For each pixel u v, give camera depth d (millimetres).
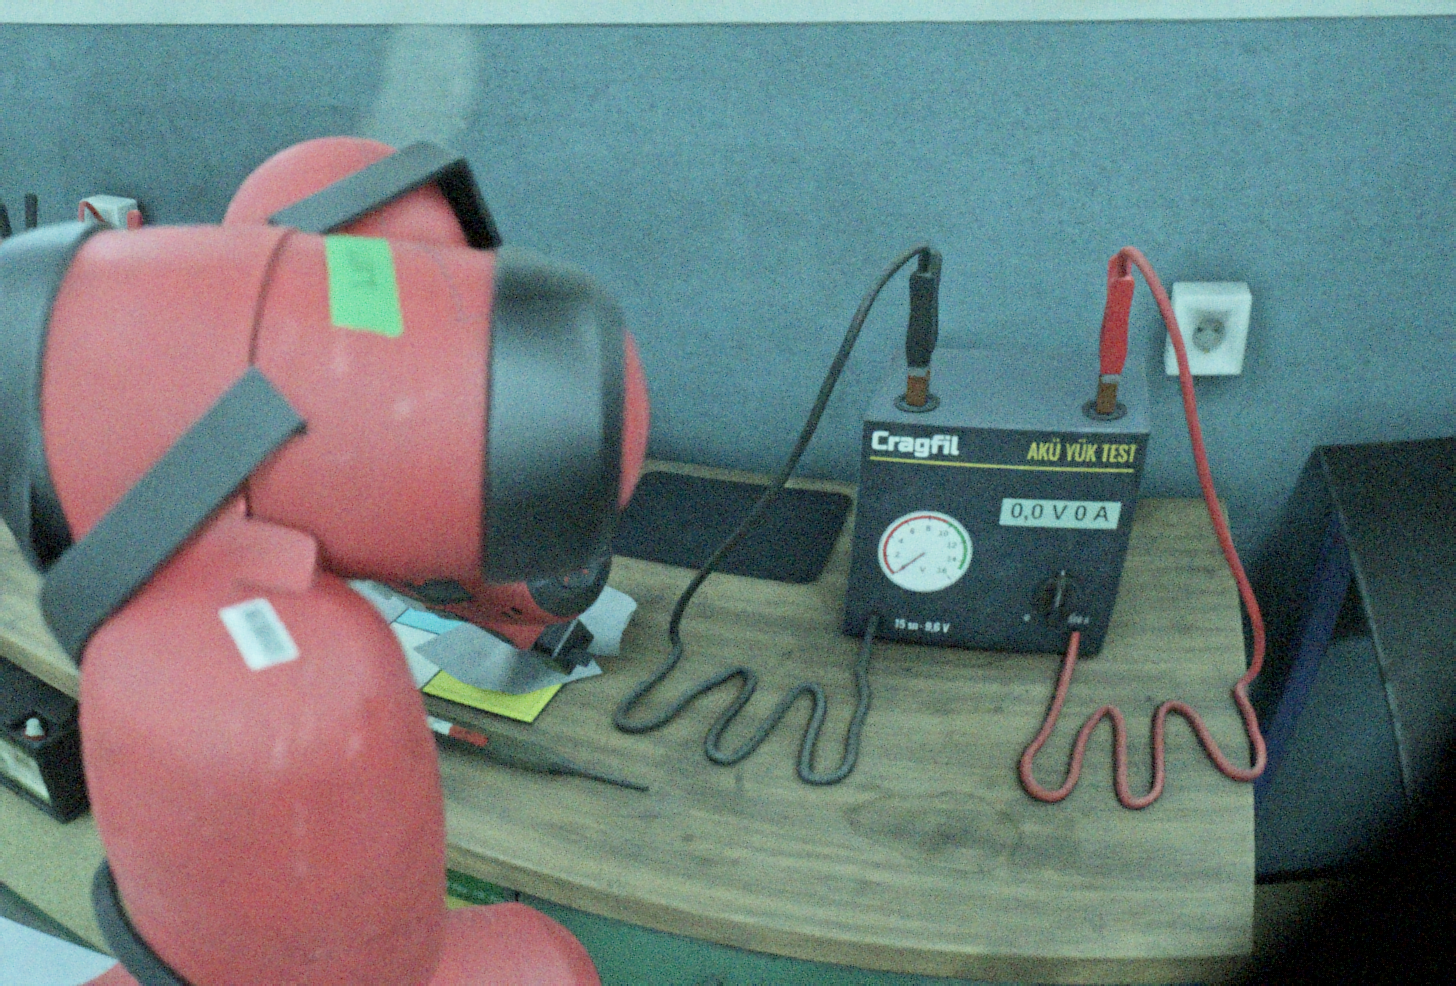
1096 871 475
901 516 796
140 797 228
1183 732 582
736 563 976
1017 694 696
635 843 614
